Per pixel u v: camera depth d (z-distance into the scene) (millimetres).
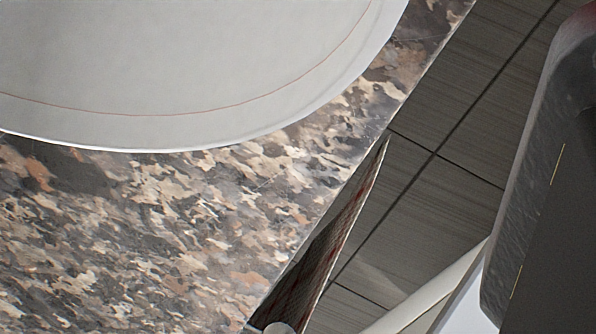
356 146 305
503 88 1747
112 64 123
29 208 379
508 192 70
